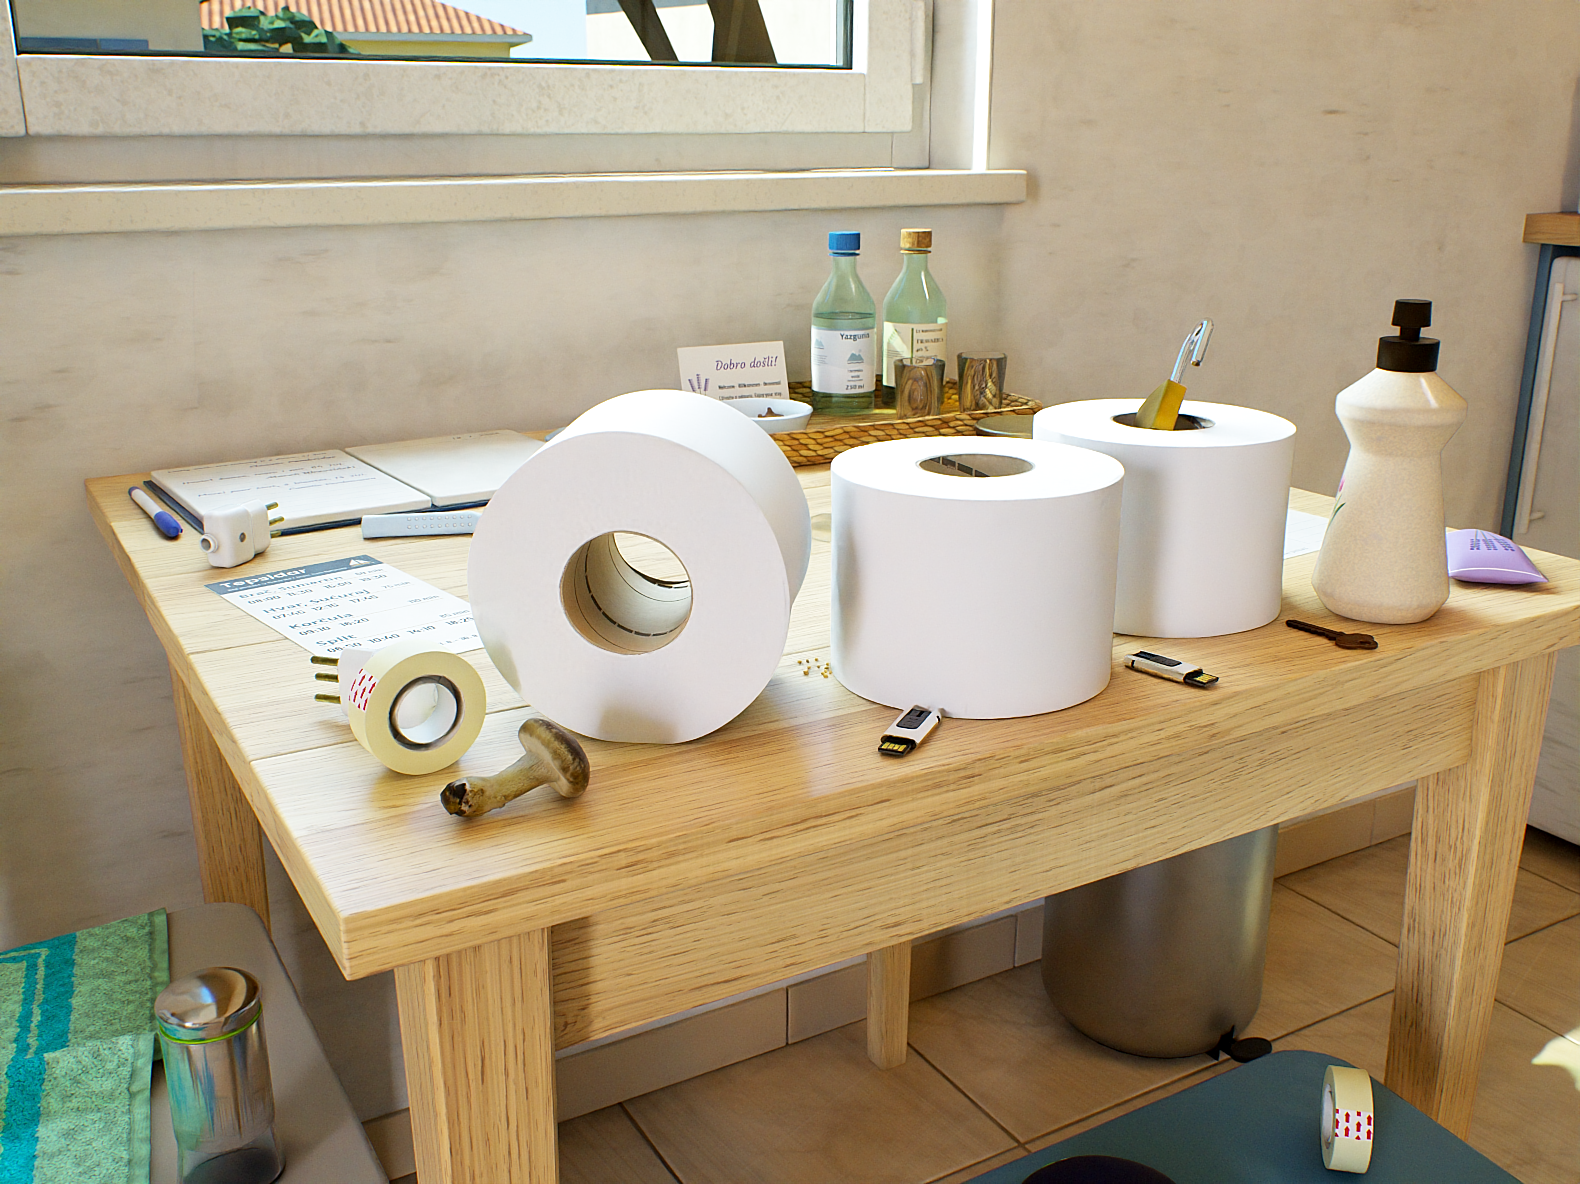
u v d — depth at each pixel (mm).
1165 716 715
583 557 694
